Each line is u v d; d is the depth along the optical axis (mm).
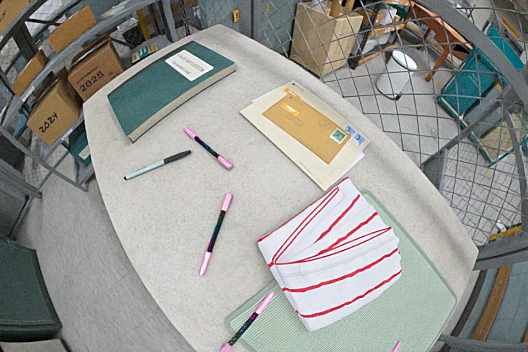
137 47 1011
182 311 234
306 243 276
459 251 287
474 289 879
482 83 1073
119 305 802
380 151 372
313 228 284
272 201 317
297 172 341
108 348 628
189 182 321
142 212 292
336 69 1740
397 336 220
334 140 365
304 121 378
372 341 220
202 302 244
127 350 666
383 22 1431
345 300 230
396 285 261
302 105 395
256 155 349
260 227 299
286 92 412
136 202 298
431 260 282
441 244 295
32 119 449
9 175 534
